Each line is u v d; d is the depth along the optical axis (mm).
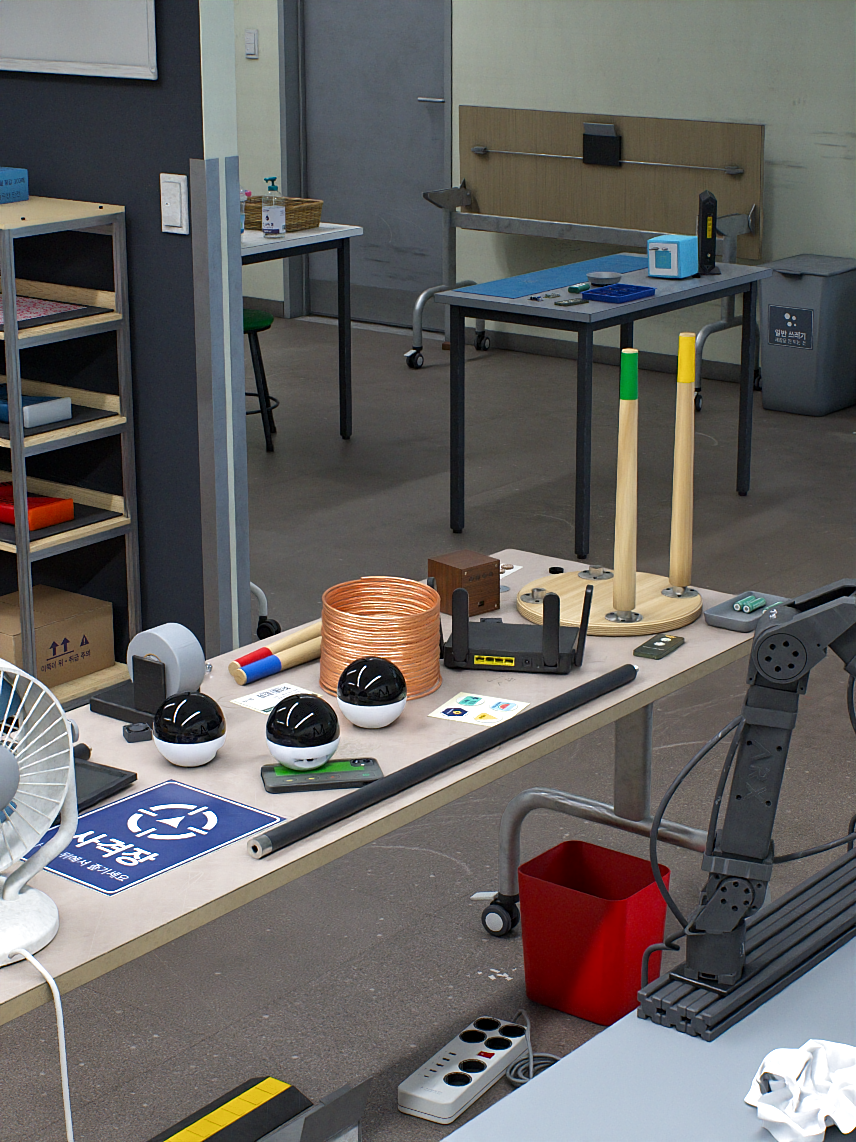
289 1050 3754
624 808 3917
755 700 2272
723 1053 2292
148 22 4730
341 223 10071
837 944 2512
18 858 2502
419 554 6570
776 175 8545
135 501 5063
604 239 8715
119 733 3140
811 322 8172
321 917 4241
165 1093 3620
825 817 4691
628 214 8795
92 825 2826
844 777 4903
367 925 4207
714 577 6339
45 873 2691
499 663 3376
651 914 3827
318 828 2802
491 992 3949
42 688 2471
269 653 3405
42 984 2419
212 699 3020
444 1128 3515
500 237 9406
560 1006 3874
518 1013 3789
